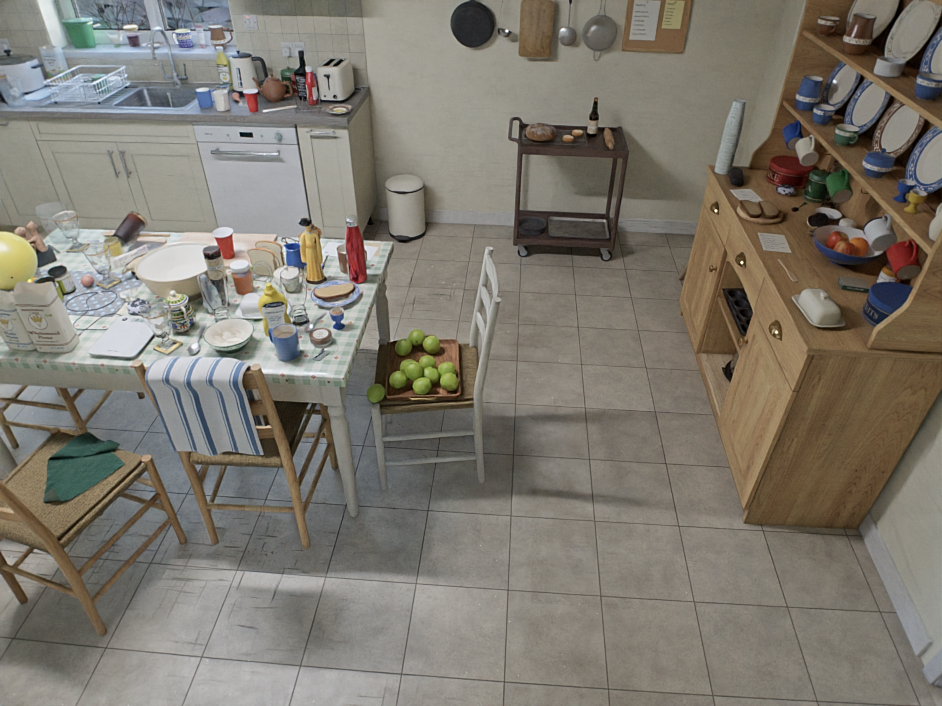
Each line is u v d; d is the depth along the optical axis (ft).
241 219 13.111
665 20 12.049
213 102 12.110
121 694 6.538
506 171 14.146
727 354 10.677
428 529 8.246
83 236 9.043
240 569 7.734
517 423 9.793
